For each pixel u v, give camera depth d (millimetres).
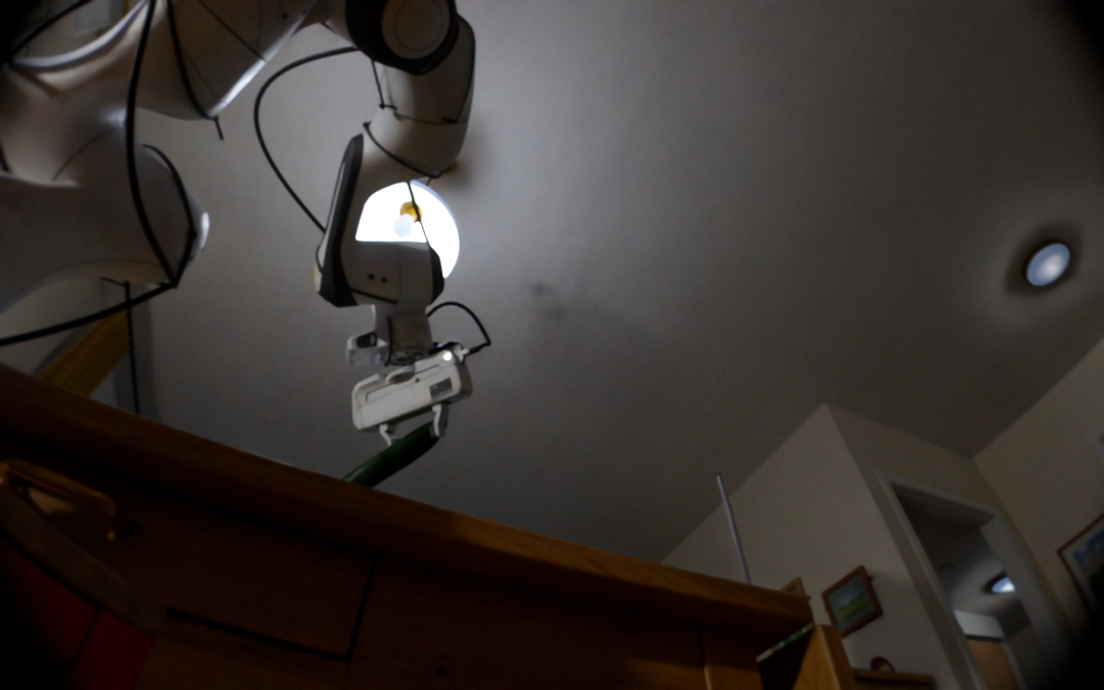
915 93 1854
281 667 347
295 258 2311
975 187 2058
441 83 580
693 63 1830
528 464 3097
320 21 486
